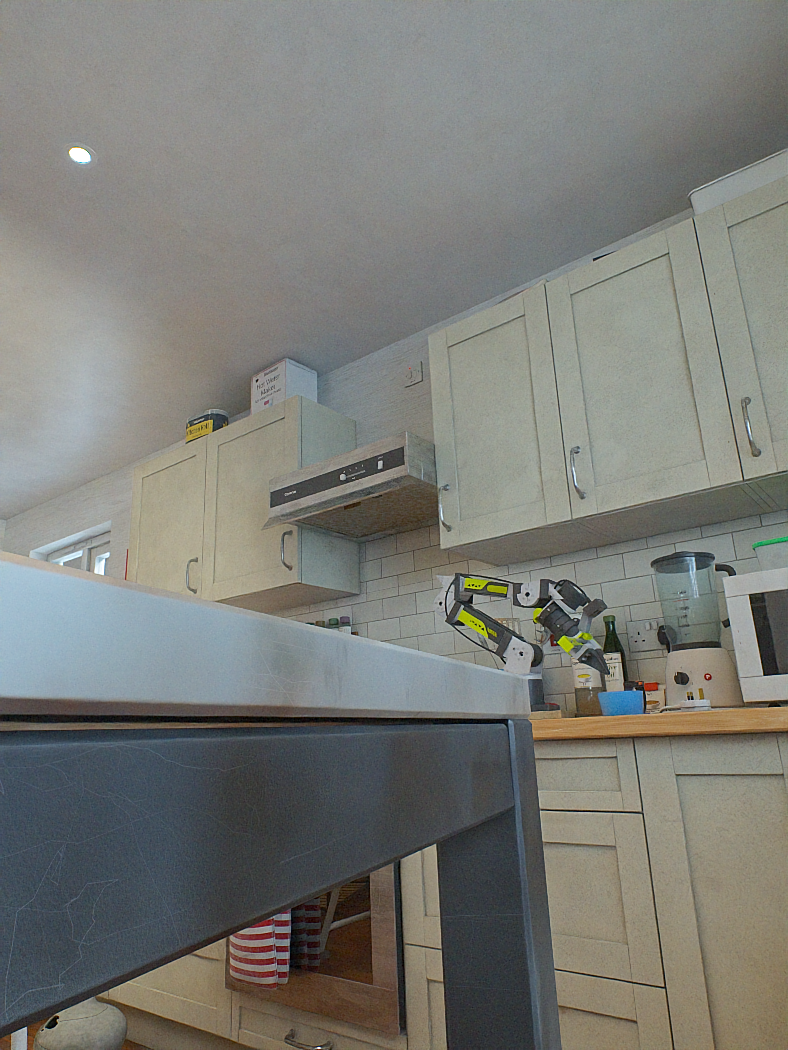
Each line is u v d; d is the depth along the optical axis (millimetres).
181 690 91
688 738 1338
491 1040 220
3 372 2945
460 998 226
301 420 2635
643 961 1308
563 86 1747
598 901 1386
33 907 69
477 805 199
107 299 2497
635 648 2003
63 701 75
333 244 2270
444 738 182
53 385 3068
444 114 1811
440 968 1556
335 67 1670
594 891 1395
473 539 2029
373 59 1655
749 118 1864
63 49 1598
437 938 1575
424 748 169
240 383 3124
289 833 112
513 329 2101
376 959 1629
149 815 85
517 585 1706
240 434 2818
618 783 1408
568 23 1591
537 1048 215
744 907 1234
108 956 77
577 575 2160
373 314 2656
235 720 124
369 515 2428
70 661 76
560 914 1427
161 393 3181
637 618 2020
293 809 114
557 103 1794
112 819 80
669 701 1676
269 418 2724
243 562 2659
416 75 1700
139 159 1907
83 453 3789
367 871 135
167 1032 2127
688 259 1796
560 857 1450
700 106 1821
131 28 1558
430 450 2167
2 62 1622
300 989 1746
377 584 2647
